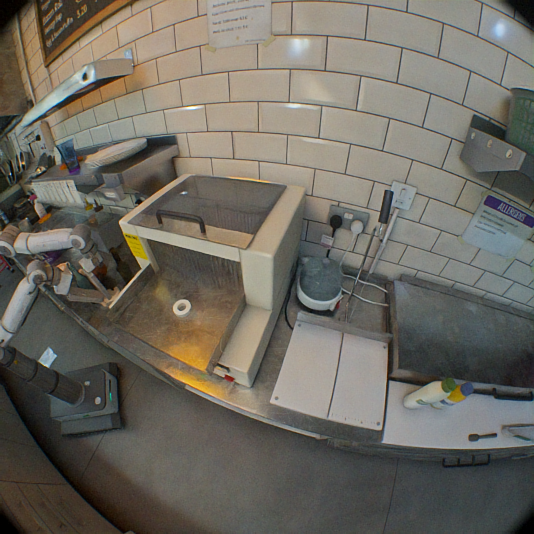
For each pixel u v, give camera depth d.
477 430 0.410
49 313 1.691
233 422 1.216
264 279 0.497
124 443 1.025
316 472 0.984
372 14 0.283
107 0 0.305
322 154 0.619
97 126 0.767
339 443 0.760
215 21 0.389
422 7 0.217
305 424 0.513
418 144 0.482
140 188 0.696
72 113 0.731
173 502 0.811
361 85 0.436
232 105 0.587
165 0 0.338
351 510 0.787
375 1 0.254
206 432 1.158
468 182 0.478
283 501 0.863
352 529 0.697
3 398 0.808
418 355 0.564
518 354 0.495
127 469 0.905
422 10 0.223
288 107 0.547
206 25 0.402
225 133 0.667
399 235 0.708
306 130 0.581
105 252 1.016
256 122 0.611
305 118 0.556
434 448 0.424
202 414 1.241
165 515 0.741
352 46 0.366
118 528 0.591
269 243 0.465
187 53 0.479
